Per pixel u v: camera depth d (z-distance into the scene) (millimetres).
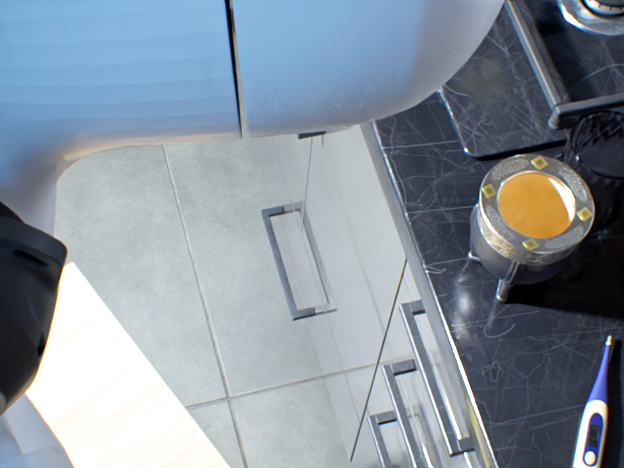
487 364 949
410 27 320
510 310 974
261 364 1891
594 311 978
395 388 1210
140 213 2014
